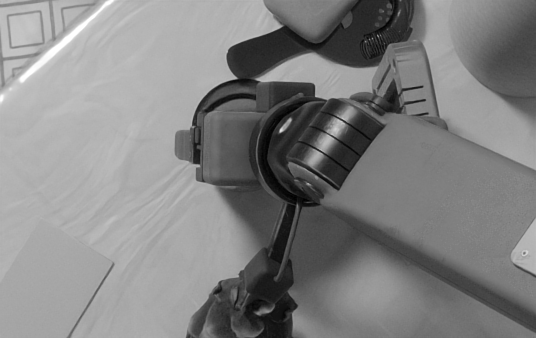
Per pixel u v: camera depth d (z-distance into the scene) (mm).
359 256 1029
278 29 1052
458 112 1049
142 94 1043
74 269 1018
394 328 1021
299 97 817
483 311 1025
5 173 1030
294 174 747
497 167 660
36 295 1014
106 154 1035
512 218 638
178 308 1018
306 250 1028
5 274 1016
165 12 1054
